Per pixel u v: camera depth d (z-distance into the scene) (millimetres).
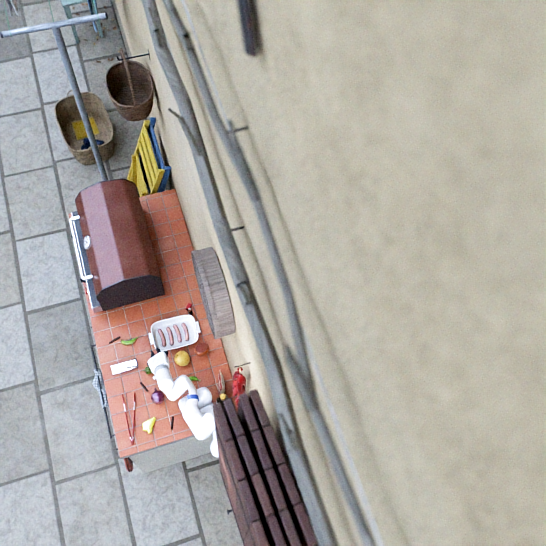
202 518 3922
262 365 2148
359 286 897
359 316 934
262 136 1247
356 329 966
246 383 2848
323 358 1233
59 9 5784
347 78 738
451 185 565
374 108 685
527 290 492
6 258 4644
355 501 998
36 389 4229
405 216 680
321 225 1004
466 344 618
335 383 1190
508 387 560
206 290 2546
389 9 593
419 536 928
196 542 3861
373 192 752
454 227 580
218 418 1776
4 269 4604
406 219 679
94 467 4023
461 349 632
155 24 1887
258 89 1178
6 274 4587
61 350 4356
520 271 495
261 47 1078
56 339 4389
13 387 4227
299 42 874
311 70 856
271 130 1162
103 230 3484
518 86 438
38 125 5193
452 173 558
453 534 789
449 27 502
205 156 1828
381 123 678
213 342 3594
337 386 1181
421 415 790
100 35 5625
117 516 3904
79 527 3865
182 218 3945
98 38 5651
